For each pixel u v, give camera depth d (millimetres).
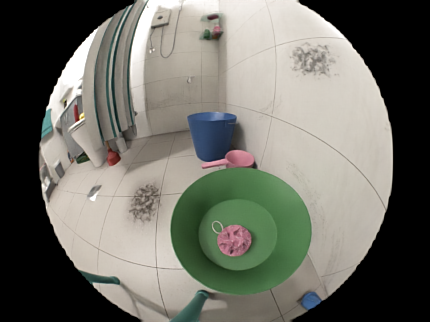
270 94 310
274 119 328
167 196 390
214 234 268
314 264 95
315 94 142
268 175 325
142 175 486
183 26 388
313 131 184
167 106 917
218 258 201
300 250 117
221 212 338
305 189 225
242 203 368
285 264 111
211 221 308
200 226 290
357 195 56
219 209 348
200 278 96
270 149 383
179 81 804
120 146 669
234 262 188
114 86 365
